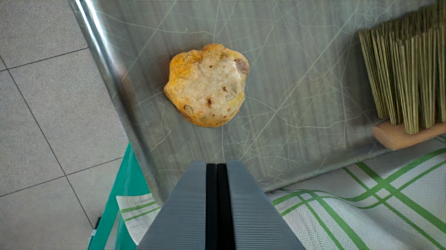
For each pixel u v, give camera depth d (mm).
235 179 65
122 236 447
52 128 1016
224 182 66
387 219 201
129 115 166
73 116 1015
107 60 156
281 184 192
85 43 953
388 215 203
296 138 195
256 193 61
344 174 235
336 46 180
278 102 185
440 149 221
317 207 189
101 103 1017
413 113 164
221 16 164
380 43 163
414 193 206
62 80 975
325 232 178
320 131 196
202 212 55
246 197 59
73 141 1041
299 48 177
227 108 146
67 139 1036
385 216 203
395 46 151
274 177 196
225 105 144
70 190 1094
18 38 920
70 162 1062
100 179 1100
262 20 168
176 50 165
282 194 202
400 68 154
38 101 983
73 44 948
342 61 184
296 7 169
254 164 196
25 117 992
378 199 214
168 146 182
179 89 144
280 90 183
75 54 958
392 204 208
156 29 160
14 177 1046
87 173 1085
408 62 152
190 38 164
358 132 201
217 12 163
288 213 190
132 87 167
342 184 231
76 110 1011
